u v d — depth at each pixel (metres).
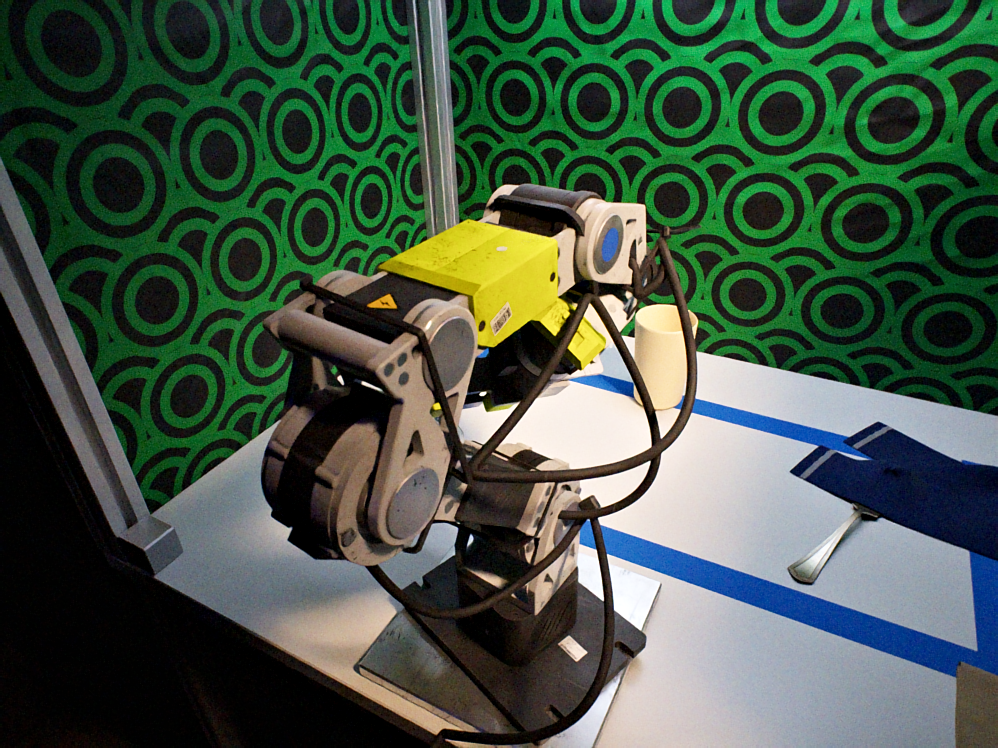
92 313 0.612
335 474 0.297
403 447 0.303
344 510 0.299
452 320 0.301
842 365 0.882
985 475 0.705
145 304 0.657
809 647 0.556
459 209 1.058
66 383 0.575
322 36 0.779
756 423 0.822
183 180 0.663
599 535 0.471
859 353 0.864
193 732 1.377
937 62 0.684
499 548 0.494
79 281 0.595
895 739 0.490
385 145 0.924
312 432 0.314
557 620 0.533
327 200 0.849
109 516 0.631
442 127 0.967
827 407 0.846
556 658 0.530
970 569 0.620
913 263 0.783
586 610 0.568
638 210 0.427
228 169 0.706
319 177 0.827
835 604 0.592
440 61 0.935
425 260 0.356
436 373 0.301
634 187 0.903
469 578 0.530
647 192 0.897
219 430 0.778
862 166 0.761
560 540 0.486
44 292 0.533
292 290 0.830
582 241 0.389
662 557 0.644
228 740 0.856
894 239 0.781
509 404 0.534
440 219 1.036
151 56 0.606
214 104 0.674
